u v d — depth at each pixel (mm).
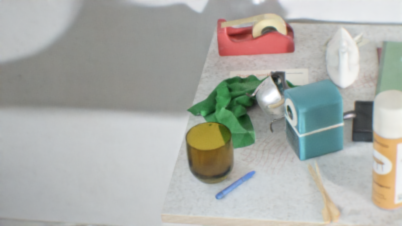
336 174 1737
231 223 1684
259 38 2013
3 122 2459
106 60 2289
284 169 1759
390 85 1909
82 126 2423
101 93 2350
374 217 1647
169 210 1702
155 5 2175
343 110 1874
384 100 1553
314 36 2073
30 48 2304
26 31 2276
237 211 1686
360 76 1952
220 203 1705
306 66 1993
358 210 1663
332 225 1648
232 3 2139
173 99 2325
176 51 2240
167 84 2301
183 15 2179
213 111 1895
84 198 2571
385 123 1549
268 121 1867
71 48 2285
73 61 2306
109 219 2602
